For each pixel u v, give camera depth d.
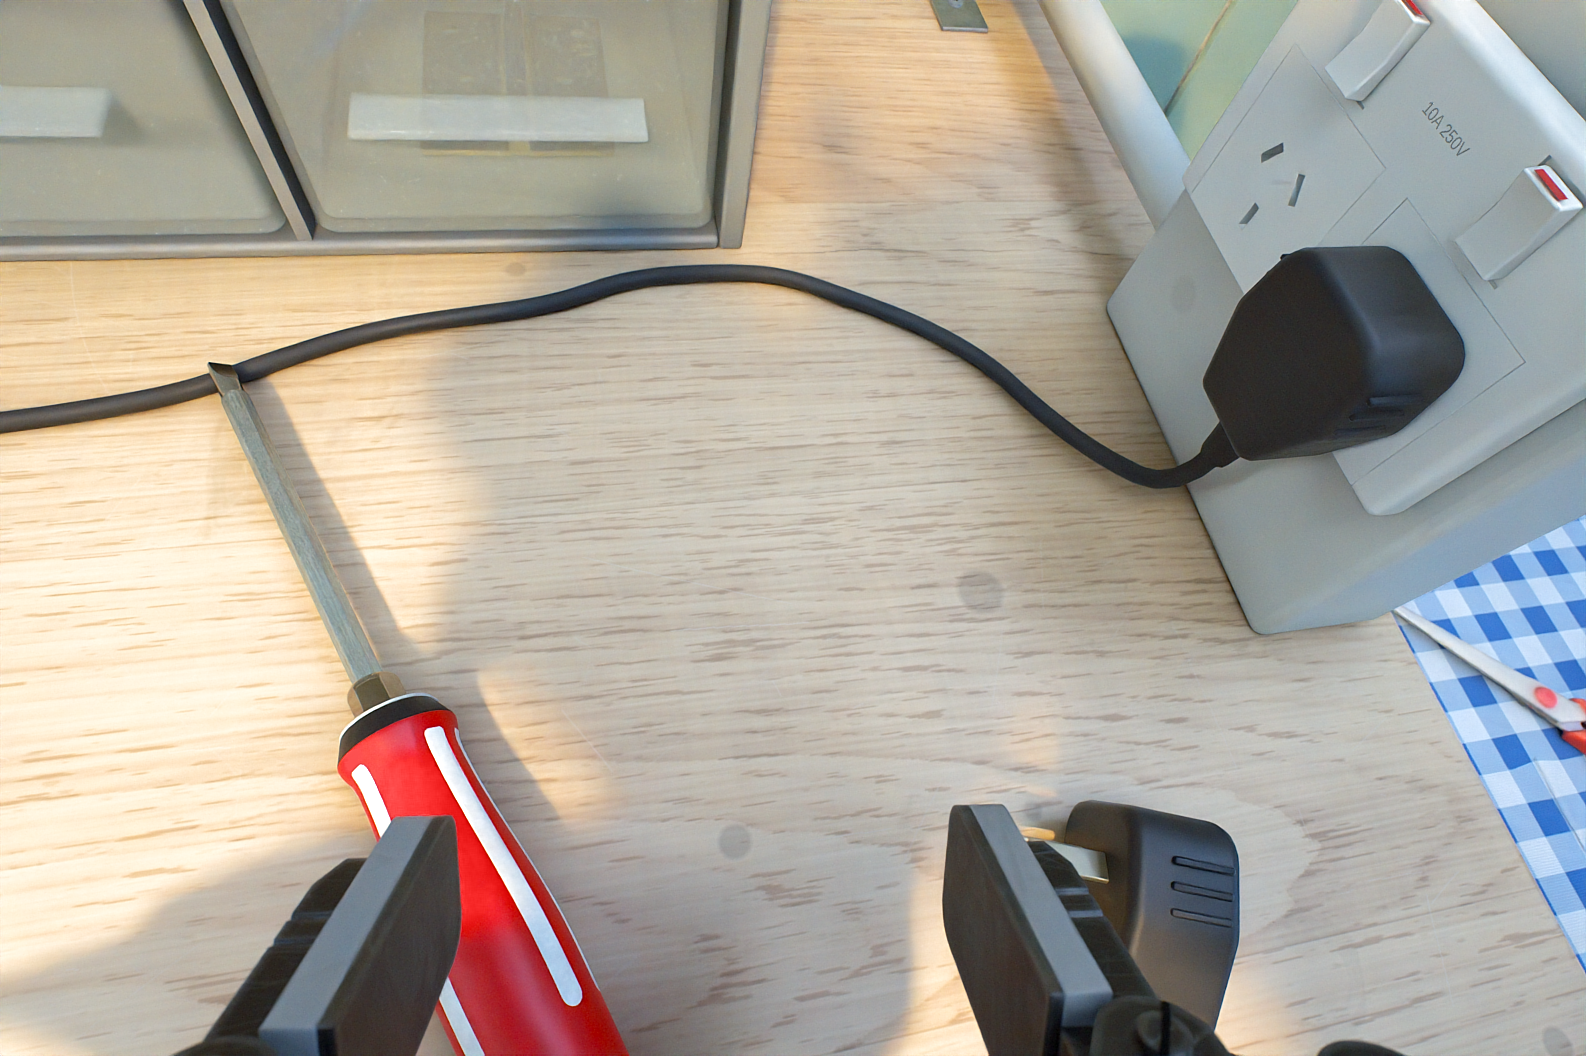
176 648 0.202
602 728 0.209
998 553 0.250
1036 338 0.295
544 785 0.200
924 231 0.313
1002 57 0.374
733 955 0.189
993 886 0.103
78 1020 0.166
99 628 0.202
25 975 0.168
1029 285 0.307
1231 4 0.439
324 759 0.196
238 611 0.209
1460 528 0.189
